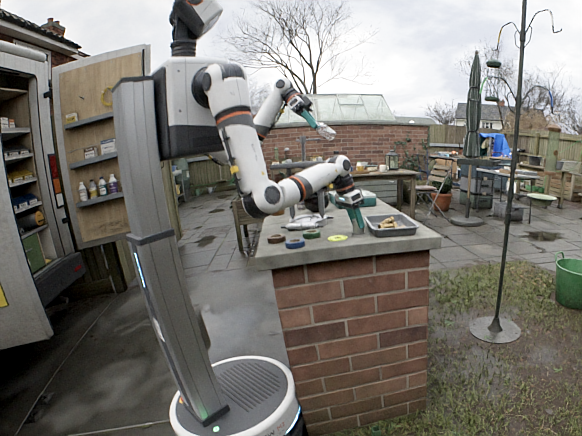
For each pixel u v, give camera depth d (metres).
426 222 4.806
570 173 8.759
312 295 1.072
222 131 0.654
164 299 0.797
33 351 1.545
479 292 2.673
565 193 8.056
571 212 6.429
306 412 1.268
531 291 2.744
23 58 0.908
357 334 1.209
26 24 2.390
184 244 3.838
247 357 1.372
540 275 3.085
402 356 1.338
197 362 0.938
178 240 3.791
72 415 1.170
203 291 2.554
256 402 1.138
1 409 1.022
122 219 2.037
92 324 1.966
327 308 1.116
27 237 1.406
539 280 2.999
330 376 1.242
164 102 0.602
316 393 1.246
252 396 1.163
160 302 0.786
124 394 1.387
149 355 1.713
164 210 0.739
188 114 0.649
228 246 3.697
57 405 1.195
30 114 1.216
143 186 0.665
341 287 1.107
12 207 0.621
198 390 0.958
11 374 1.284
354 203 1.035
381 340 1.264
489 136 10.143
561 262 2.650
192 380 0.935
